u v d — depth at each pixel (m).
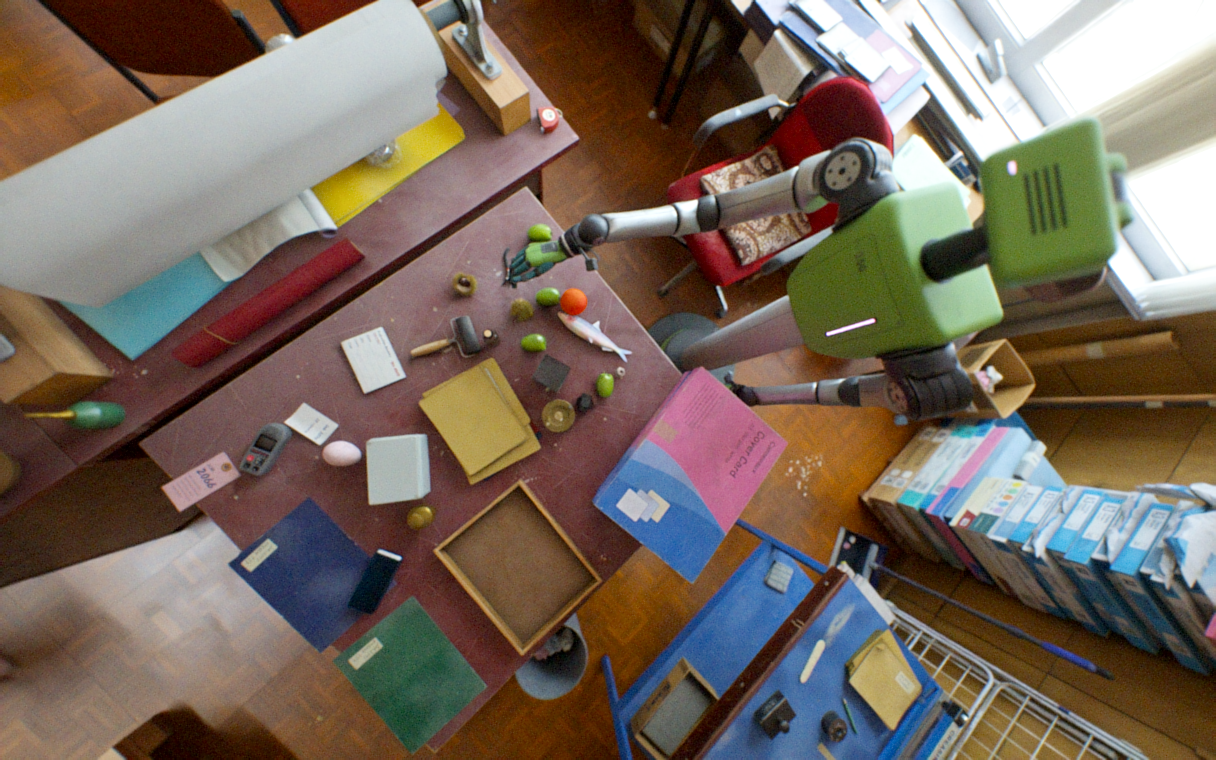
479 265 1.023
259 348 0.887
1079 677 1.280
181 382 0.847
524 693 1.635
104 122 1.518
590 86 1.962
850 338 0.753
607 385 1.017
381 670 0.889
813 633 1.131
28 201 0.603
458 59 0.949
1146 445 1.703
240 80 0.680
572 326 1.025
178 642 1.413
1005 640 1.490
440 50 0.837
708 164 2.061
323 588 0.881
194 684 1.411
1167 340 1.591
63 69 1.506
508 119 1.003
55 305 0.815
